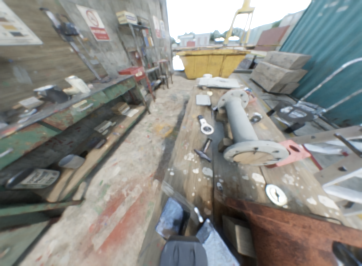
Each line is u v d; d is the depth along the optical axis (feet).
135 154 3.974
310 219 0.329
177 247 0.233
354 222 2.133
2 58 1.960
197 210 0.846
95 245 2.118
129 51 5.400
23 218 2.015
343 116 4.265
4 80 2.022
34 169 2.316
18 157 1.580
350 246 0.572
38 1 2.267
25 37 2.179
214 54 8.705
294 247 0.377
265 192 0.935
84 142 3.747
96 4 3.558
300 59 5.711
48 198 2.314
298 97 6.587
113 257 1.980
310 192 0.906
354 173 1.552
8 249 1.684
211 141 1.425
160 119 5.743
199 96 2.592
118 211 2.582
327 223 0.311
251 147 0.740
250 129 1.001
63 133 3.248
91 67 3.370
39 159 2.774
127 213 2.538
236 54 8.285
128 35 5.301
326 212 0.790
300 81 6.513
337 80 4.672
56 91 2.084
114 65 4.784
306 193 0.902
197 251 0.227
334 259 0.345
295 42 7.293
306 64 6.227
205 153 1.271
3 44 1.940
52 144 3.011
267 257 0.419
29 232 1.929
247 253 0.512
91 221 2.439
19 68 2.178
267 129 1.597
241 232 0.575
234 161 1.085
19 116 1.819
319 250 0.354
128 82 3.955
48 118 1.870
